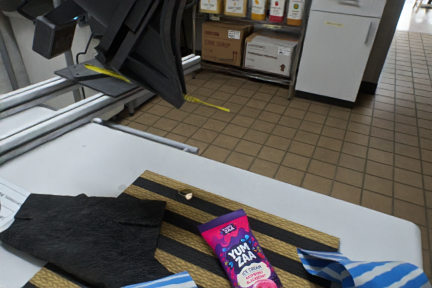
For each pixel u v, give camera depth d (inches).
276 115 95.96
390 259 14.99
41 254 13.80
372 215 17.26
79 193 17.95
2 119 24.20
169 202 17.36
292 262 14.50
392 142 85.74
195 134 86.00
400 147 83.89
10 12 74.00
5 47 75.42
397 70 129.76
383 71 128.37
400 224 16.79
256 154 79.37
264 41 101.49
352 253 15.20
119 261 13.81
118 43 13.82
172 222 16.21
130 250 14.37
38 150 21.13
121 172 19.55
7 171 19.31
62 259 13.51
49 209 16.44
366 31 86.00
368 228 16.50
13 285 13.37
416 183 72.14
